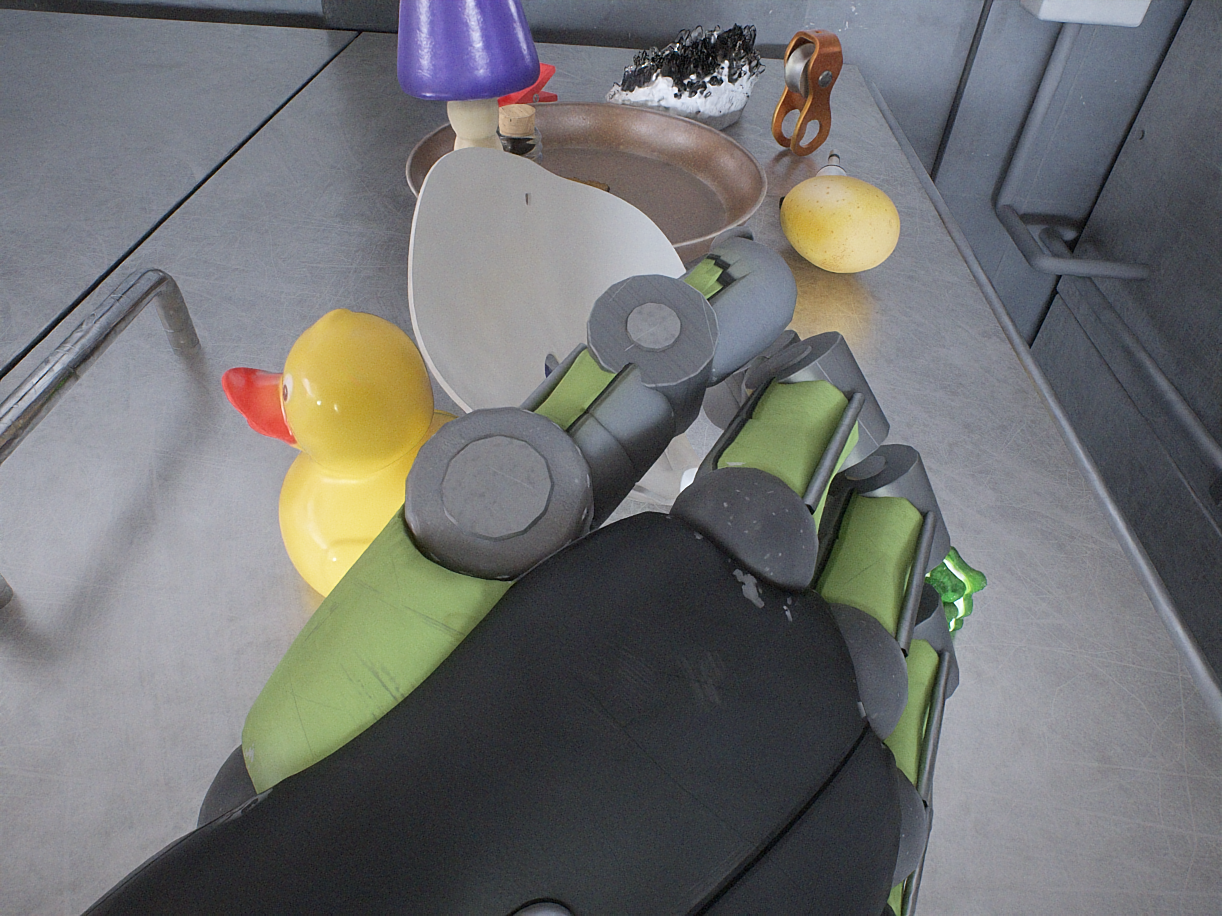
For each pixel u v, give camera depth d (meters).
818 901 0.084
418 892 0.067
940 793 0.219
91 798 0.207
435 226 0.230
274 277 0.402
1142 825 0.215
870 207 0.392
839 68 0.513
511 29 0.237
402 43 0.240
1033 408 0.352
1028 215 0.931
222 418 0.321
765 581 0.087
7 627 0.244
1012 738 0.233
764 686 0.081
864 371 0.366
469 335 0.239
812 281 0.425
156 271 0.321
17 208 0.444
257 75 0.624
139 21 0.717
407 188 0.485
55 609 0.250
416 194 0.412
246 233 0.435
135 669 0.236
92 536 0.273
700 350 0.105
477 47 0.233
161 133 0.531
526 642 0.078
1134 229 0.821
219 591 0.258
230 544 0.273
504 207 0.269
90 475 0.294
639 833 0.074
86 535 0.273
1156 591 0.274
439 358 0.215
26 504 0.282
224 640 0.245
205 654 0.241
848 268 0.409
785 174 0.529
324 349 0.214
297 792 0.073
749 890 0.079
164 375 0.340
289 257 0.418
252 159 0.507
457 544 0.091
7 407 0.251
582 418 0.100
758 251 0.113
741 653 0.080
